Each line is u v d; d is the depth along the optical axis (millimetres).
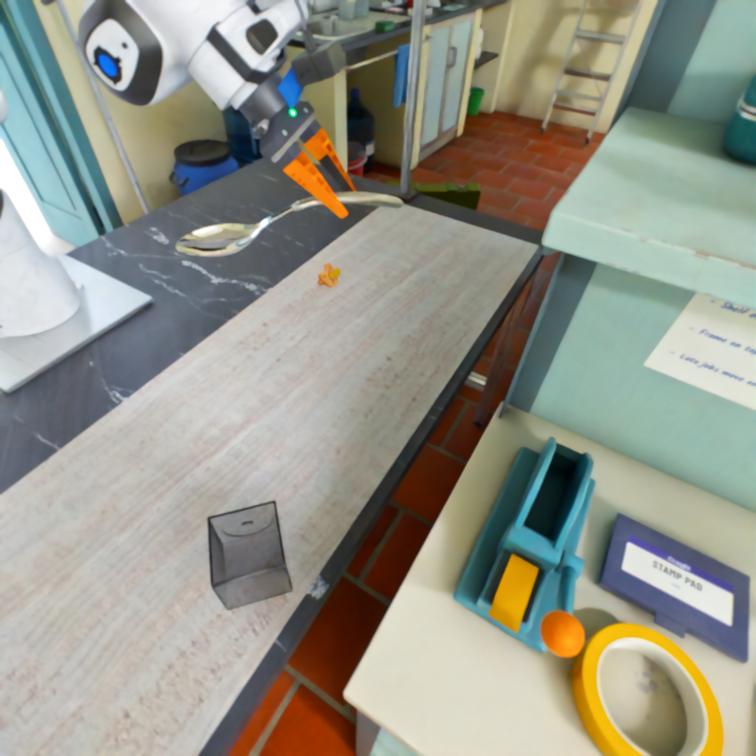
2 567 529
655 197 218
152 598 512
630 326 420
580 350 464
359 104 3092
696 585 405
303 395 727
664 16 281
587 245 206
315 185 515
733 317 369
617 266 205
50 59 1642
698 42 281
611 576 408
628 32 3226
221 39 421
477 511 463
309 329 837
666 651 360
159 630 490
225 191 1216
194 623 496
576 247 209
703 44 282
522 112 4111
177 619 498
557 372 497
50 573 526
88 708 441
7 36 1595
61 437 659
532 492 392
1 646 474
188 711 442
